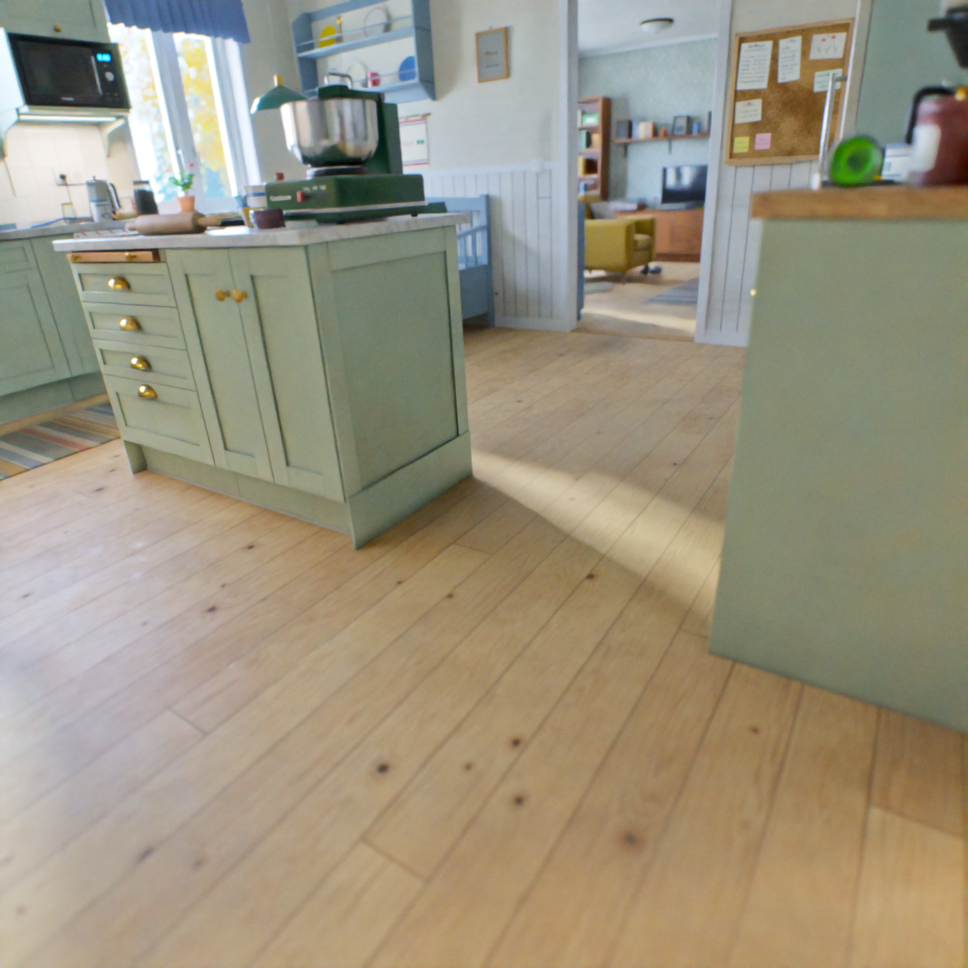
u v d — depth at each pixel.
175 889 0.921
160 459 2.364
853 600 1.121
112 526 2.022
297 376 1.656
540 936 0.840
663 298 5.331
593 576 1.624
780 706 1.188
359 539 1.801
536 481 2.163
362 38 4.117
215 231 1.763
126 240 1.787
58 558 1.849
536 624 1.459
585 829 0.982
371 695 1.277
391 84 4.134
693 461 2.246
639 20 6.186
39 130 3.404
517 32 3.738
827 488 1.073
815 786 1.025
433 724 1.199
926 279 0.884
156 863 0.960
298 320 1.561
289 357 1.645
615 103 7.702
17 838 1.005
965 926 0.807
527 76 3.810
